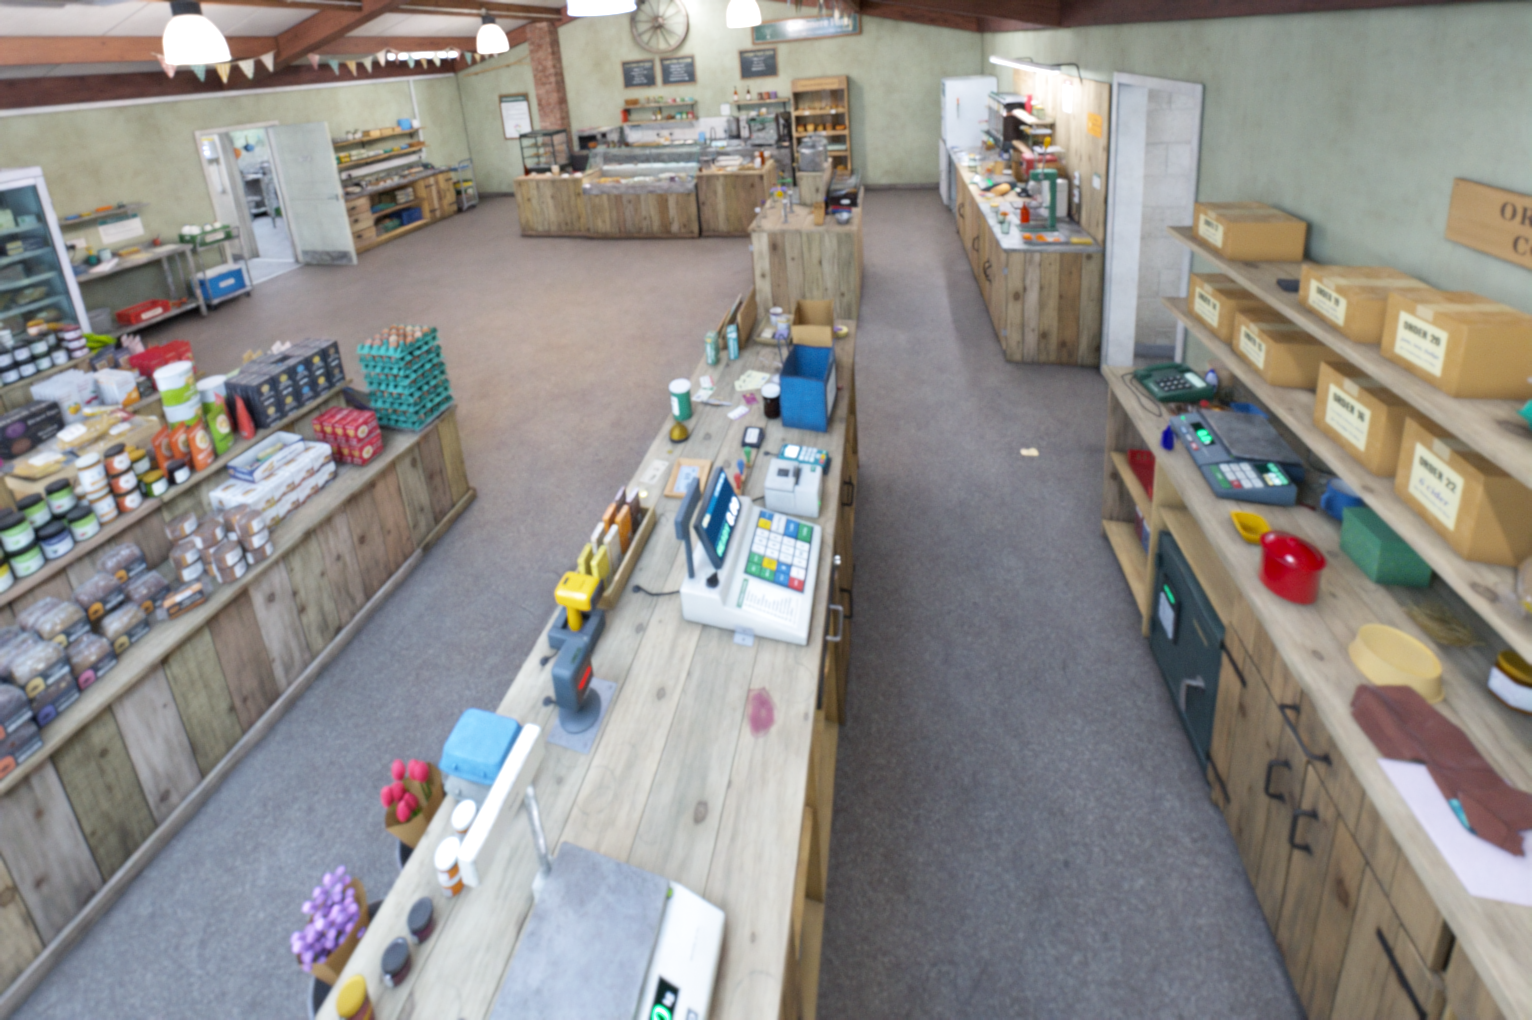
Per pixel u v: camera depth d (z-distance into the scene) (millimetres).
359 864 1835
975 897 1634
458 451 3351
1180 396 2303
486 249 8411
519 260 7776
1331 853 1242
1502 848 998
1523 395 1202
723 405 2574
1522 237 1288
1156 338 4162
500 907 1066
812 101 9661
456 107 11645
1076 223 4494
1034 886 1642
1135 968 1470
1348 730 1207
